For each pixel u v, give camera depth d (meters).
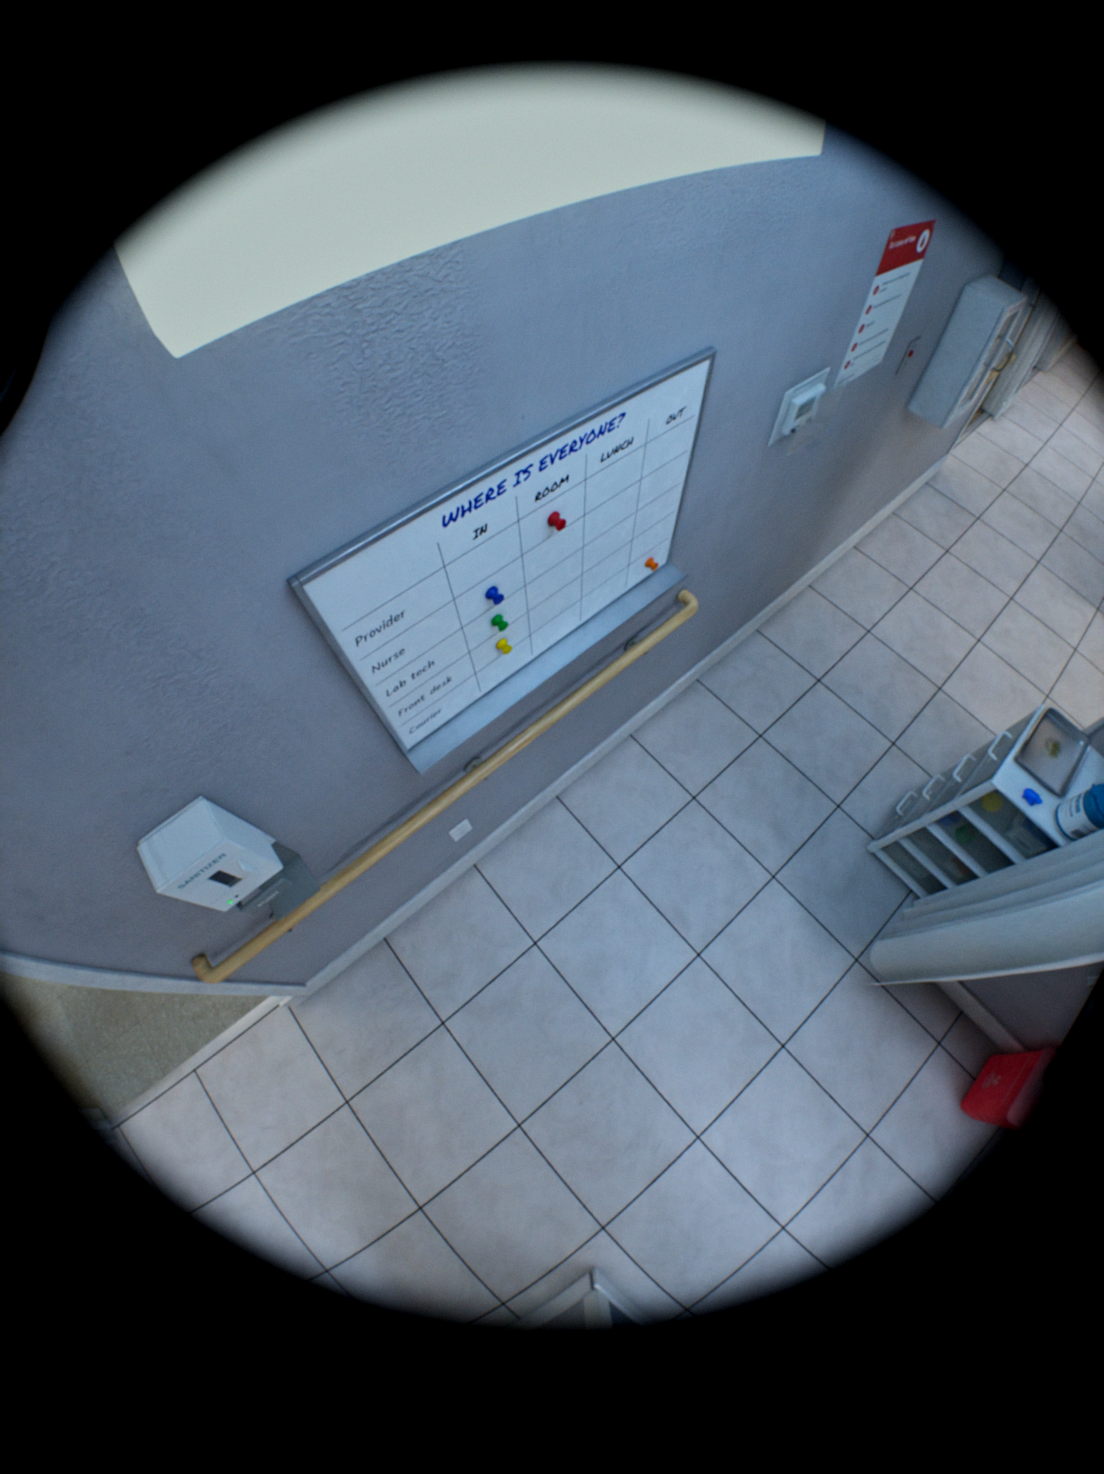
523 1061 1.835
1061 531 3.006
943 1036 1.814
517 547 0.958
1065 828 1.346
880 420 1.846
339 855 1.342
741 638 2.594
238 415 0.514
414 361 0.604
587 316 0.718
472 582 0.941
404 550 0.785
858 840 2.177
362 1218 1.588
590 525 1.065
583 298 0.692
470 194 0.442
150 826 0.816
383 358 0.576
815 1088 1.762
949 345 1.683
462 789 1.378
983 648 2.605
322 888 1.263
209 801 0.860
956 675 2.534
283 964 1.584
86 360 0.386
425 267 0.532
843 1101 1.736
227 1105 1.748
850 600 2.751
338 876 1.276
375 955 2.007
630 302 0.748
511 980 1.963
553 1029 1.884
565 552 1.072
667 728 2.430
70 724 0.604
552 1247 1.552
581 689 1.504
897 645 2.619
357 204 0.391
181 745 0.755
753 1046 1.838
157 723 0.700
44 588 0.485
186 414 0.479
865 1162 1.633
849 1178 1.611
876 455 2.107
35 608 0.490
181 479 0.518
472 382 0.677
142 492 0.498
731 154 0.573
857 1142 1.668
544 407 0.789
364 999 1.933
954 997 1.849
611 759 2.364
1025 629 2.659
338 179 0.367
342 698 0.938
